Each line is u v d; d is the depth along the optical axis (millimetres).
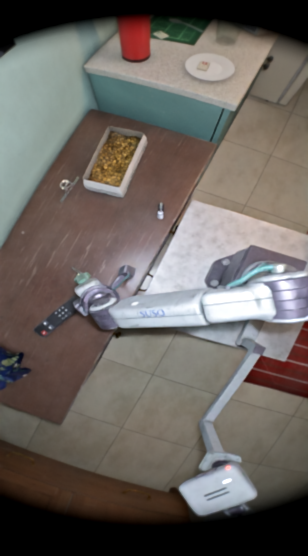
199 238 953
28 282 810
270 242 952
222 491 323
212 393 1393
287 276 281
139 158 808
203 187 1462
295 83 1251
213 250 950
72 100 739
